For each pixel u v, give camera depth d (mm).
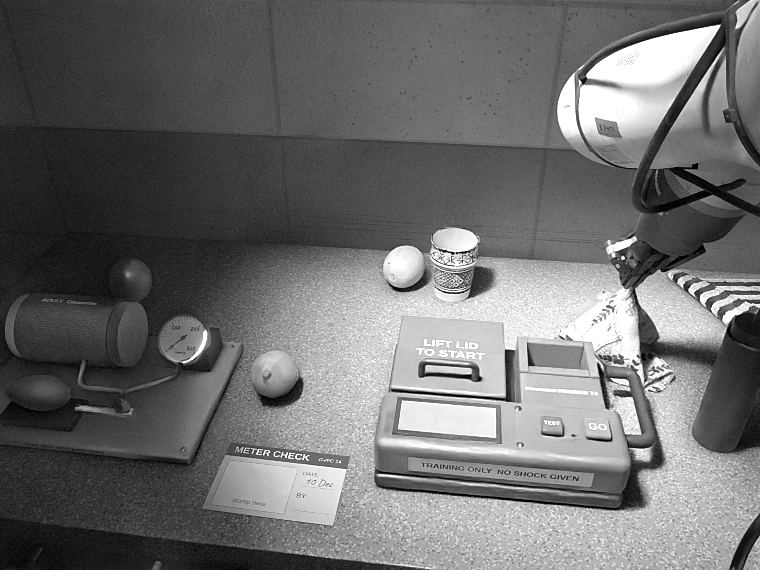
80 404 835
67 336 873
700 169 604
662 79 437
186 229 1260
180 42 1062
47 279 1138
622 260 804
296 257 1193
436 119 1081
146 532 726
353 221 1205
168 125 1145
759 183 614
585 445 729
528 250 1196
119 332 873
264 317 1047
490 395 803
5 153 1216
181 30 1051
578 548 709
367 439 838
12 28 1083
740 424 788
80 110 1149
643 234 765
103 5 1043
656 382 918
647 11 953
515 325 1028
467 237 1072
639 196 486
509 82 1034
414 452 735
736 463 802
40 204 1269
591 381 830
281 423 861
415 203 1170
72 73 1113
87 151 1192
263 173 1174
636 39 414
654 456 812
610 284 1119
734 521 734
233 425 858
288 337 1006
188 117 1133
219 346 950
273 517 741
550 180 1115
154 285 1121
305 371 943
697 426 824
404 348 873
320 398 899
